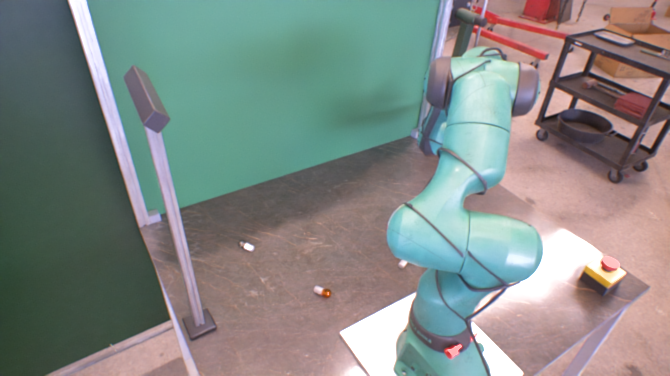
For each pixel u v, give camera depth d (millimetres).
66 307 1453
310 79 1316
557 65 3131
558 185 3020
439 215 709
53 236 1297
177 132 1175
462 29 2943
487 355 953
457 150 734
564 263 1201
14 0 960
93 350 1617
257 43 1162
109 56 987
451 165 734
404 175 1496
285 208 1332
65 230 1308
